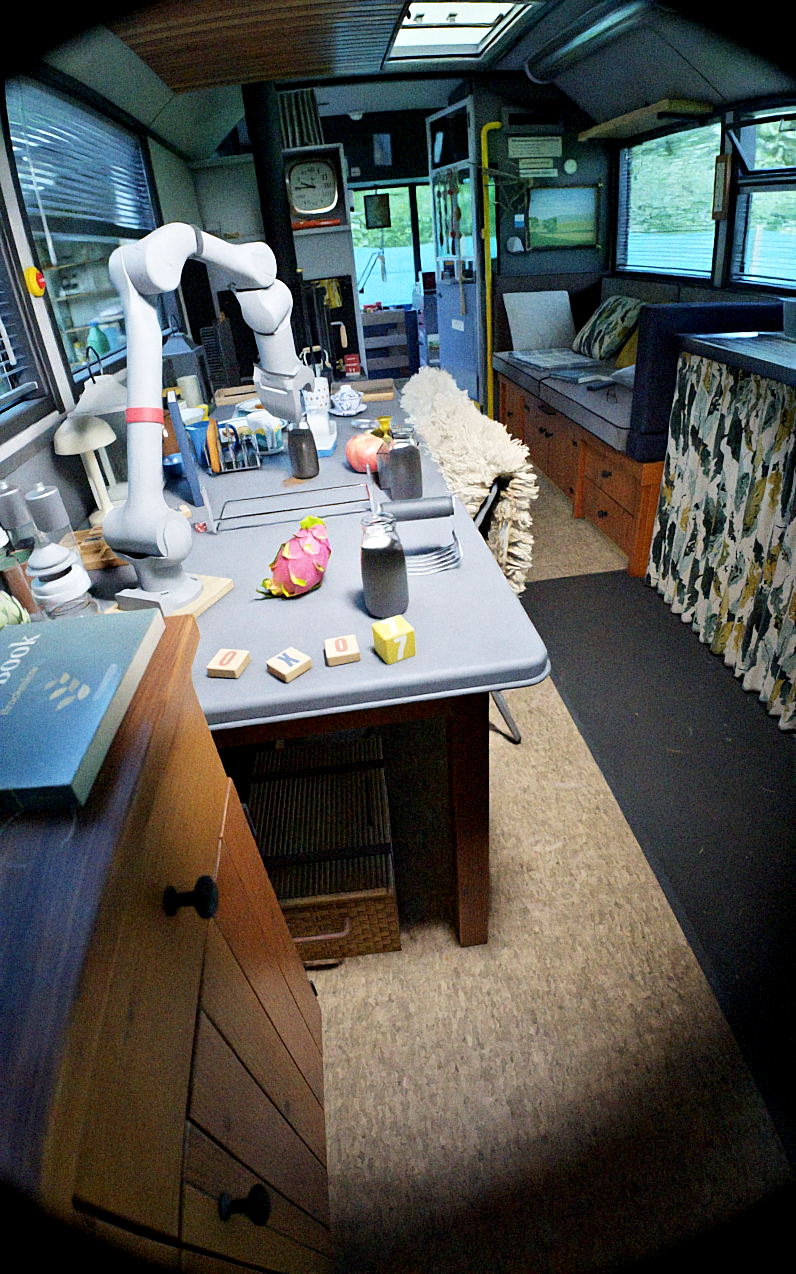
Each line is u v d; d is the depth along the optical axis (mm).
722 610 1742
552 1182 805
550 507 2935
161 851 433
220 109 2453
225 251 823
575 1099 906
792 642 1443
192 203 2674
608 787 1459
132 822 356
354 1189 821
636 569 2265
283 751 1351
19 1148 201
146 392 750
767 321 1791
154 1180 307
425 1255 733
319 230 2836
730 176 2204
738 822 1324
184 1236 315
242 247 851
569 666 1863
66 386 1211
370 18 1411
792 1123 808
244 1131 485
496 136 3022
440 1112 910
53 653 474
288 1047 712
